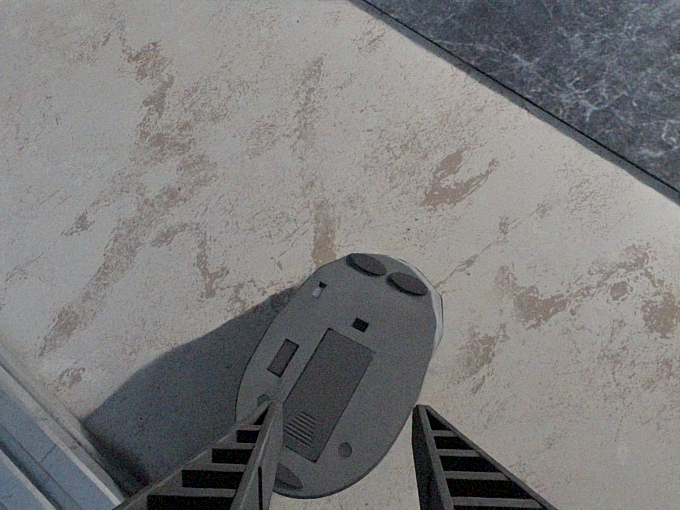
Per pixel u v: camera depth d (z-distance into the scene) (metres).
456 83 0.283
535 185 0.264
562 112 0.272
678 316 0.241
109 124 0.291
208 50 0.300
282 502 0.231
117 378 0.252
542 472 0.227
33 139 0.292
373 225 0.264
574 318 0.244
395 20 0.297
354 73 0.289
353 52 0.293
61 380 0.253
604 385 0.235
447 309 0.250
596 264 0.251
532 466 0.228
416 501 0.228
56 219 0.278
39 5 0.318
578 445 0.229
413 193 0.267
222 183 0.277
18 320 0.263
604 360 0.238
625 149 0.264
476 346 0.244
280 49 0.297
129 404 0.248
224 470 0.134
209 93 0.292
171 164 0.282
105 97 0.297
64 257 0.271
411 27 0.293
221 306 0.258
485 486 0.132
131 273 0.266
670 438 0.228
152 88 0.296
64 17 0.314
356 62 0.291
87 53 0.306
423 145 0.274
